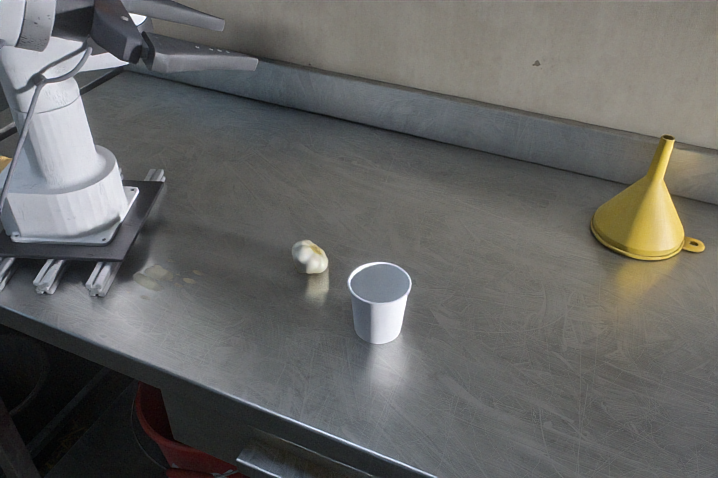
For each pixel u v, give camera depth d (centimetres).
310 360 73.8
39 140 78.6
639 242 87.4
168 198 98.1
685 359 74.6
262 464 75.0
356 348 75.3
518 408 69.0
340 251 88.9
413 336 76.8
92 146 84.1
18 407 146.1
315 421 67.5
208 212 95.5
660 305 81.4
